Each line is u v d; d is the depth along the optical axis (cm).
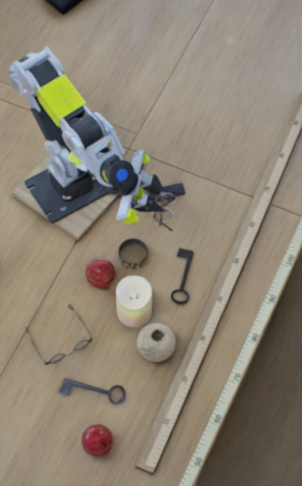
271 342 291.1
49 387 219.1
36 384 219.4
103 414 216.3
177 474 210.3
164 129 249.5
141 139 248.2
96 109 252.4
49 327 225.6
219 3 267.9
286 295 297.8
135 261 233.0
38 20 265.5
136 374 220.4
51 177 236.7
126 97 254.0
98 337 224.4
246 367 221.0
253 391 284.3
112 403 217.4
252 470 274.0
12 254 233.9
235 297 228.7
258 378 286.1
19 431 214.6
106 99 253.7
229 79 256.4
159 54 260.2
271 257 233.3
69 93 211.4
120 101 253.4
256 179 242.9
